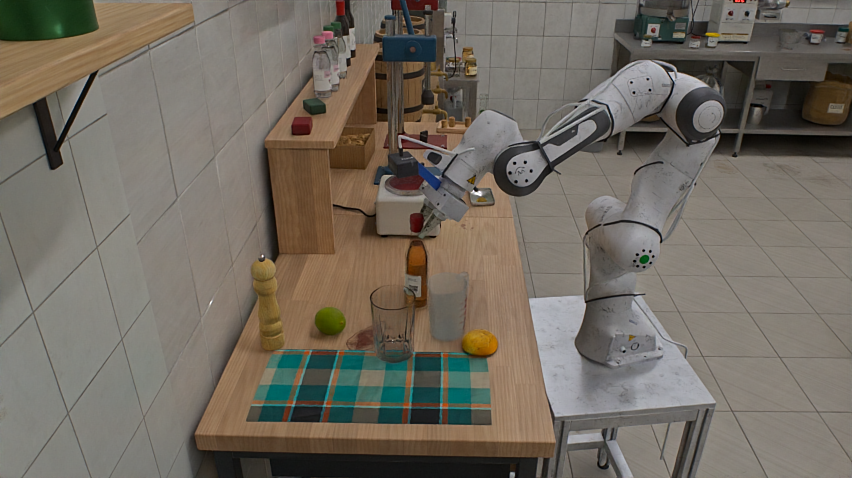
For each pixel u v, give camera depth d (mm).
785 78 4558
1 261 660
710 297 3159
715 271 3379
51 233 746
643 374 1582
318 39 1797
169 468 1083
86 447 826
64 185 771
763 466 2217
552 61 5121
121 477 918
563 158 1288
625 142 5127
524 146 1283
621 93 1316
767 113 5086
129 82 934
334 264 1677
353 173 2219
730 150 4997
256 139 1571
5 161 664
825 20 4933
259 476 1640
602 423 1484
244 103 1472
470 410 1208
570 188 4313
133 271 949
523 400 1234
